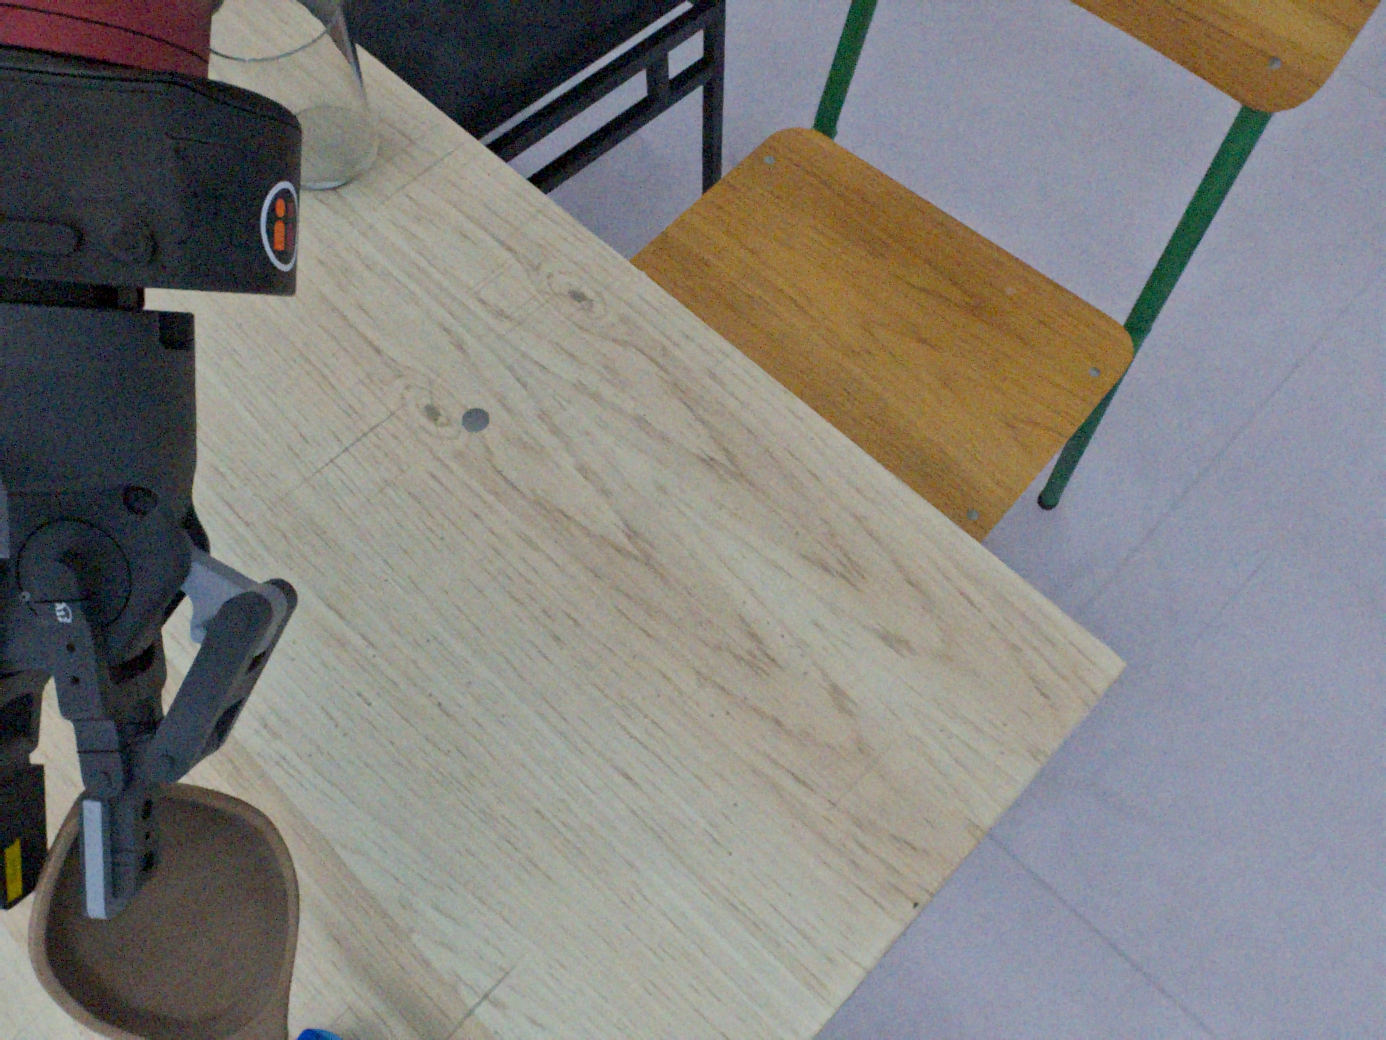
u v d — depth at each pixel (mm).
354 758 470
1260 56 737
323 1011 428
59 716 477
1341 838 1178
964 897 1152
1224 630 1278
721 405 545
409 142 618
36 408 270
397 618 497
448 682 484
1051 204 1547
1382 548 1322
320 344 560
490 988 431
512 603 500
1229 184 815
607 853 453
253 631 298
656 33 1088
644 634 494
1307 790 1199
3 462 270
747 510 520
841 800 462
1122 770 1208
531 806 461
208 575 304
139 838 319
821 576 506
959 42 1682
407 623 496
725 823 458
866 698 481
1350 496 1352
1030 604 500
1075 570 1310
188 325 306
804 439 537
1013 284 934
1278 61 730
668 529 516
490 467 530
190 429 309
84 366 274
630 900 445
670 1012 428
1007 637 493
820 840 456
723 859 452
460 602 500
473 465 530
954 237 955
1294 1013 1105
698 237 955
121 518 296
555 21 1033
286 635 493
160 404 293
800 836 456
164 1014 351
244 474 528
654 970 434
